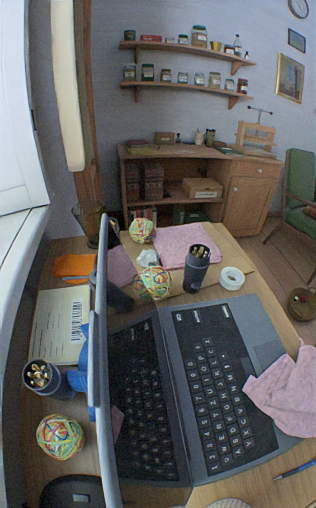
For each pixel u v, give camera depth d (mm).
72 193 902
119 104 1175
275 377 246
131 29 757
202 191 1402
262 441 178
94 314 119
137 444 91
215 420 217
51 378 189
